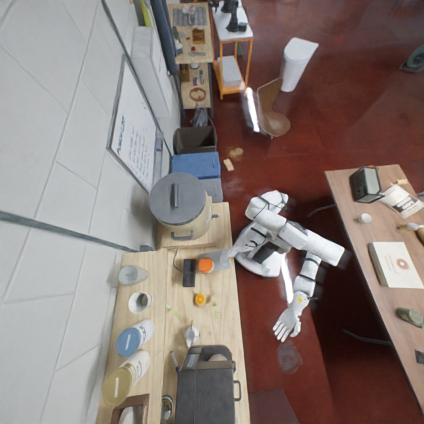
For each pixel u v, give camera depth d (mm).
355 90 3312
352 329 1933
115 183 904
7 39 494
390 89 3295
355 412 1710
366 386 1773
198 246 1329
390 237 1558
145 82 1346
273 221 927
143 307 797
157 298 834
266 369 1813
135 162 1126
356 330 1930
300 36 3958
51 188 558
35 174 516
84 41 783
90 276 688
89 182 720
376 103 3178
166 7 1815
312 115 3104
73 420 604
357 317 1973
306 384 1773
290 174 2662
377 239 1552
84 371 646
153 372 736
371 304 2019
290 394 1748
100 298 735
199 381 835
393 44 3755
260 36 3990
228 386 827
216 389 824
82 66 750
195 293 1264
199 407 799
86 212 691
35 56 561
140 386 722
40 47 581
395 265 1408
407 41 3773
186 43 2392
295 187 2580
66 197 607
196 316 1211
